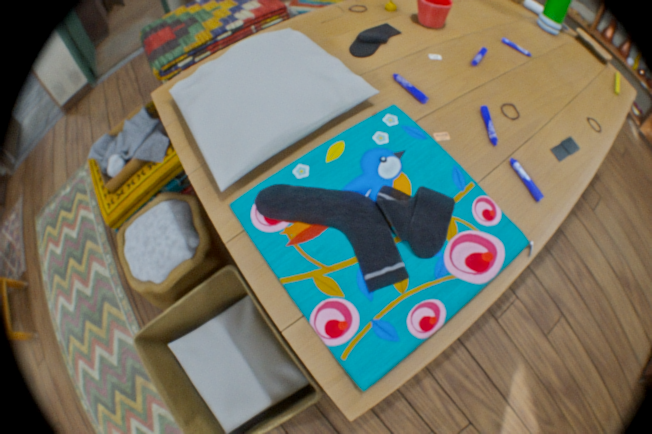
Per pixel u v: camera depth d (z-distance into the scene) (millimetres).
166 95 685
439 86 666
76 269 1310
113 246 1364
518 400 1068
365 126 613
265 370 895
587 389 1037
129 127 1096
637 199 1428
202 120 550
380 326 461
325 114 574
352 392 439
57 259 1331
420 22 775
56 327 1176
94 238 1378
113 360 1140
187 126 636
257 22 867
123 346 1170
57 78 1521
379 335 450
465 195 554
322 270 509
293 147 601
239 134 533
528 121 633
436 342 464
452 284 466
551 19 766
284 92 551
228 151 539
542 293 1244
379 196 542
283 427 1081
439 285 475
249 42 624
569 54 782
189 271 911
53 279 1283
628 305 1175
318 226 537
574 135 624
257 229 536
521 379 1104
